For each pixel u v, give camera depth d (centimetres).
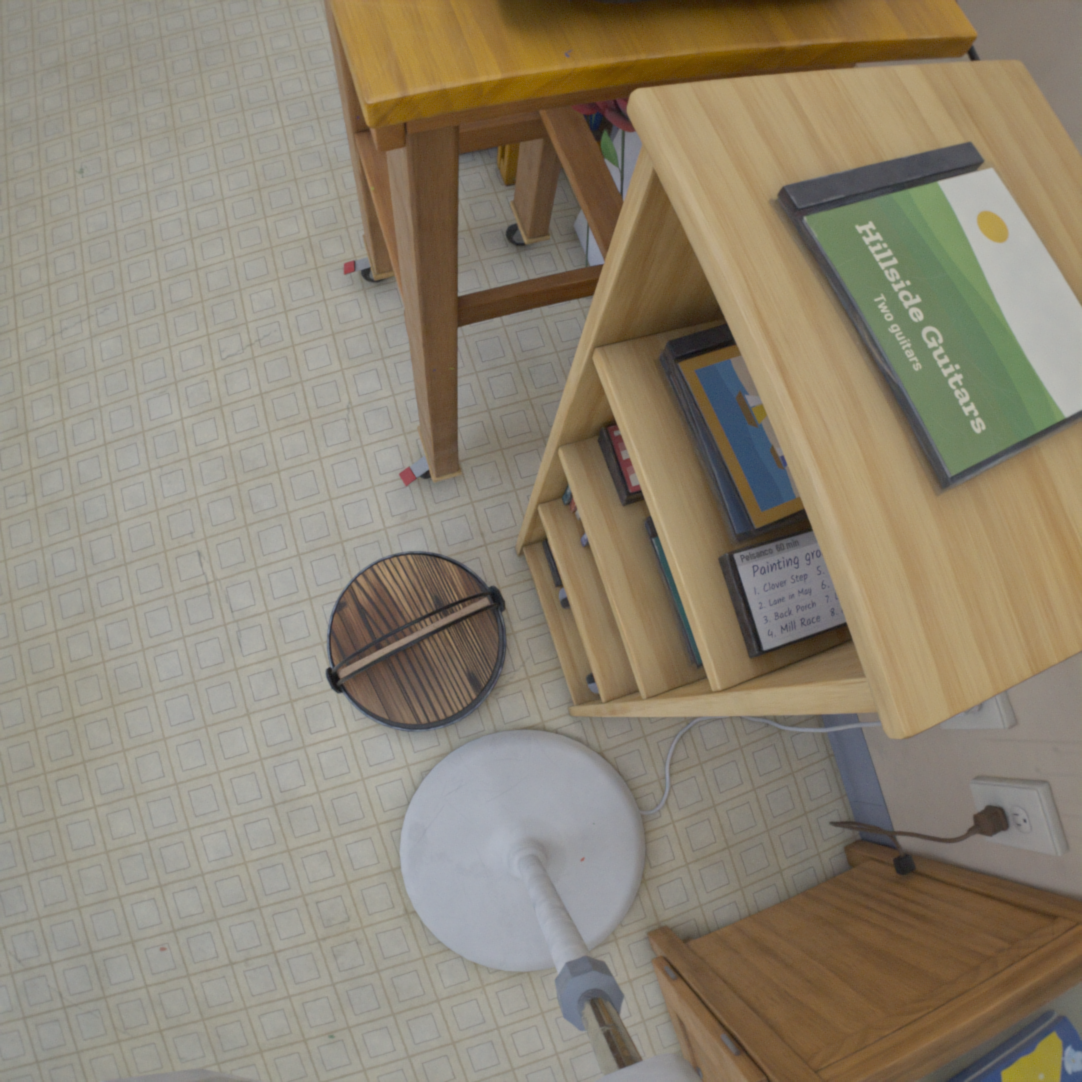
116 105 131.0
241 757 107.6
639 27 33.4
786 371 27.3
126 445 116.1
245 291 124.3
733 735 116.1
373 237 108.3
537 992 104.3
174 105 132.1
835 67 45.4
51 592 109.5
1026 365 27.6
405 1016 101.5
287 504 116.9
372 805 108.3
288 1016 99.6
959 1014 57.7
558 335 128.2
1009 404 27.0
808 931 88.6
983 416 26.8
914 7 36.4
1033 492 27.5
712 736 115.8
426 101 31.7
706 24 33.9
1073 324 28.5
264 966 100.9
